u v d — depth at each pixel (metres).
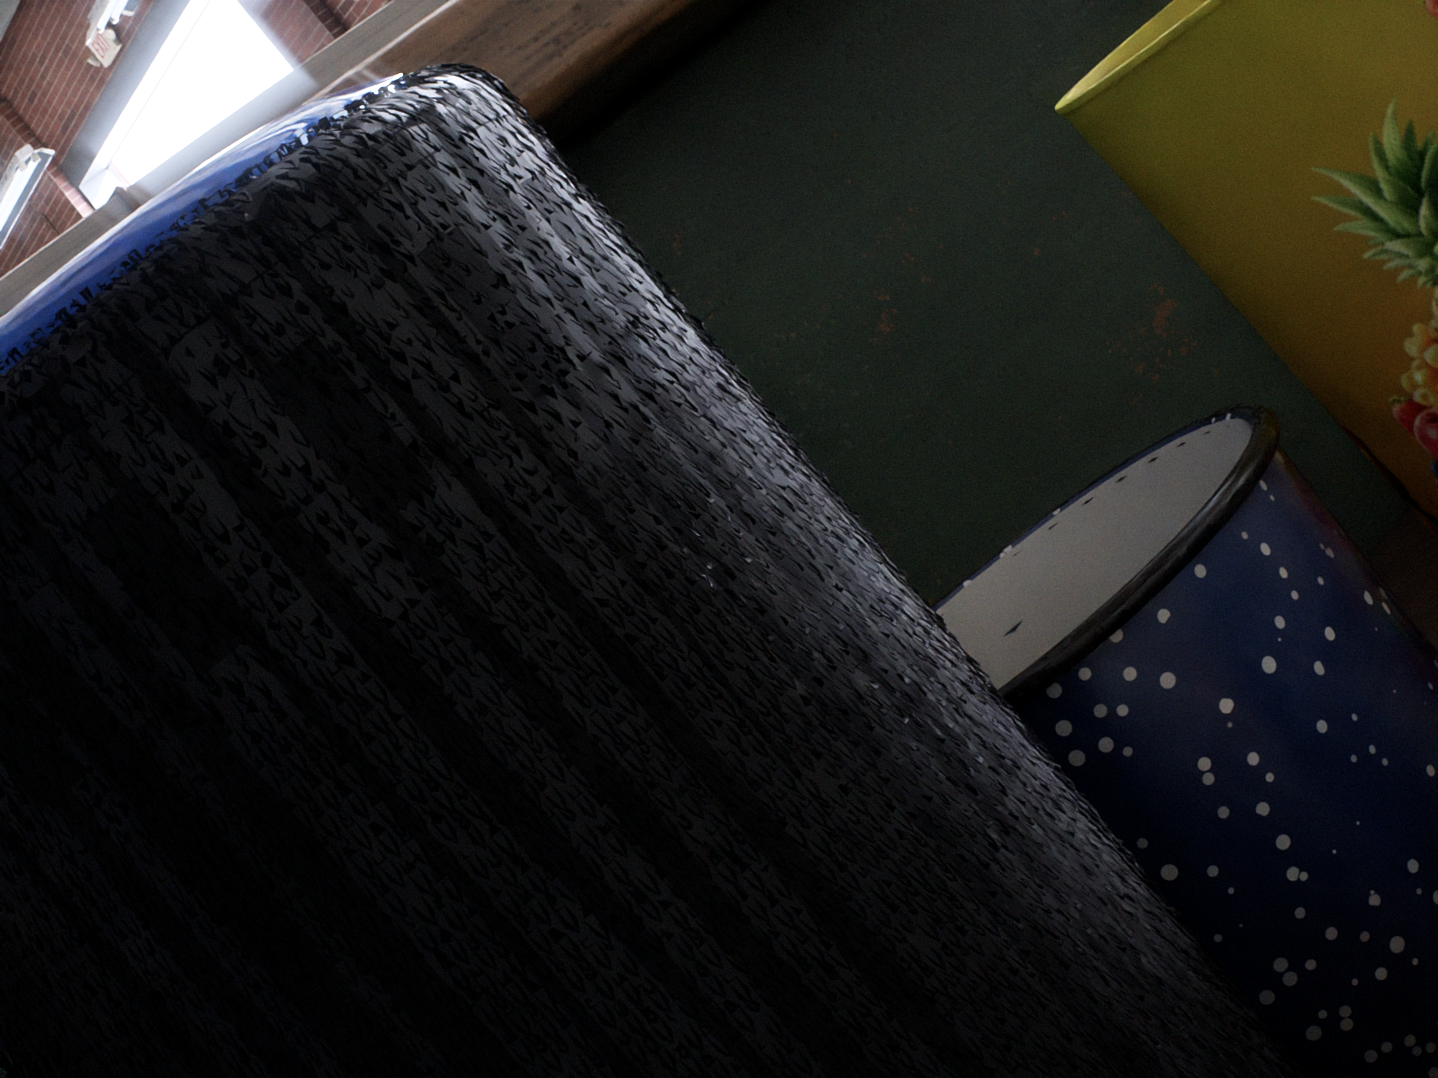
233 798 0.206
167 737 0.205
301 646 0.205
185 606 0.203
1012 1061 0.219
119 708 0.205
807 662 0.222
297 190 0.210
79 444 0.202
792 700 0.219
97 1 13.580
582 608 0.212
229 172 0.214
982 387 0.545
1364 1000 0.321
